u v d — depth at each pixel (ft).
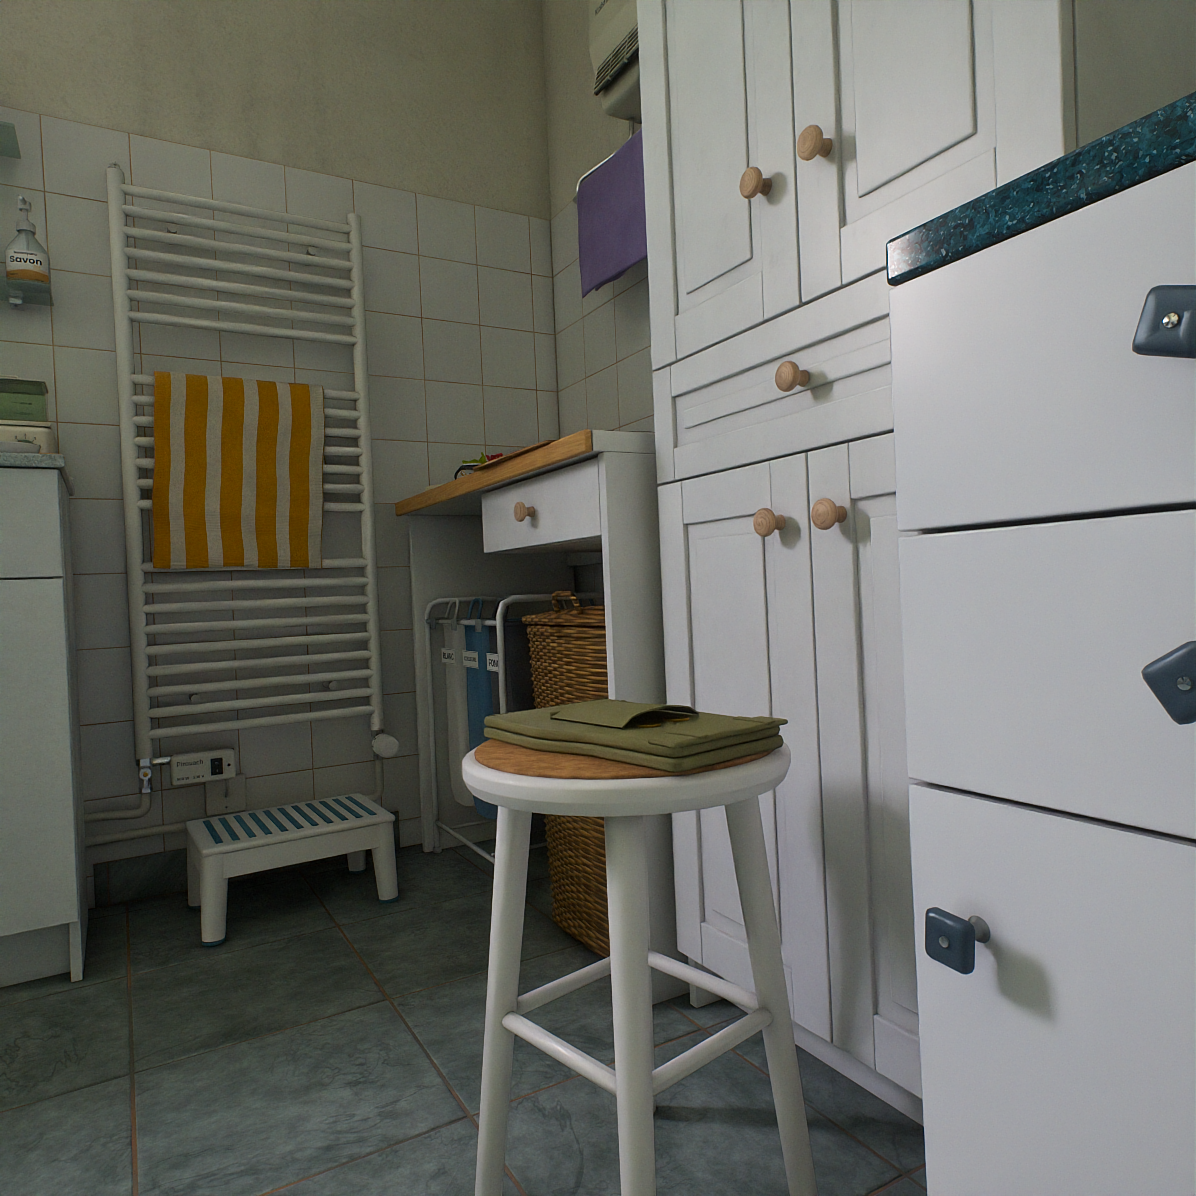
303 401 6.016
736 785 2.218
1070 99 2.212
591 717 2.556
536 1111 3.180
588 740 2.415
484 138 7.071
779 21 3.077
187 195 5.701
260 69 6.199
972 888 1.556
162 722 5.785
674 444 3.766
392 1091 3.351
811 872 3.109
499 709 5.491
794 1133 2.579
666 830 3.996
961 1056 1.594
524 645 5.356
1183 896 1.248
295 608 6.229
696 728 2.393
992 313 1.474
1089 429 1.337
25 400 5.431
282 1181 2.866
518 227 7.185
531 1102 3.237
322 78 6.419
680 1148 2.938
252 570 6.088
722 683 3.537
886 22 2.679
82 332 5.592
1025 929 1.468
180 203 5.691
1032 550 1.427
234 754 5.765
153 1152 3.053
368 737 6.481
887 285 2.702
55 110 5.564
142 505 5.527
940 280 1.562
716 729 2.306
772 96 3.123
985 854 1.530
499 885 2.623
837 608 2.942
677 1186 2.755
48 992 4.375
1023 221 1.418
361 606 6.470
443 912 5.208
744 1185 2.747
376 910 5.293
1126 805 1.312
